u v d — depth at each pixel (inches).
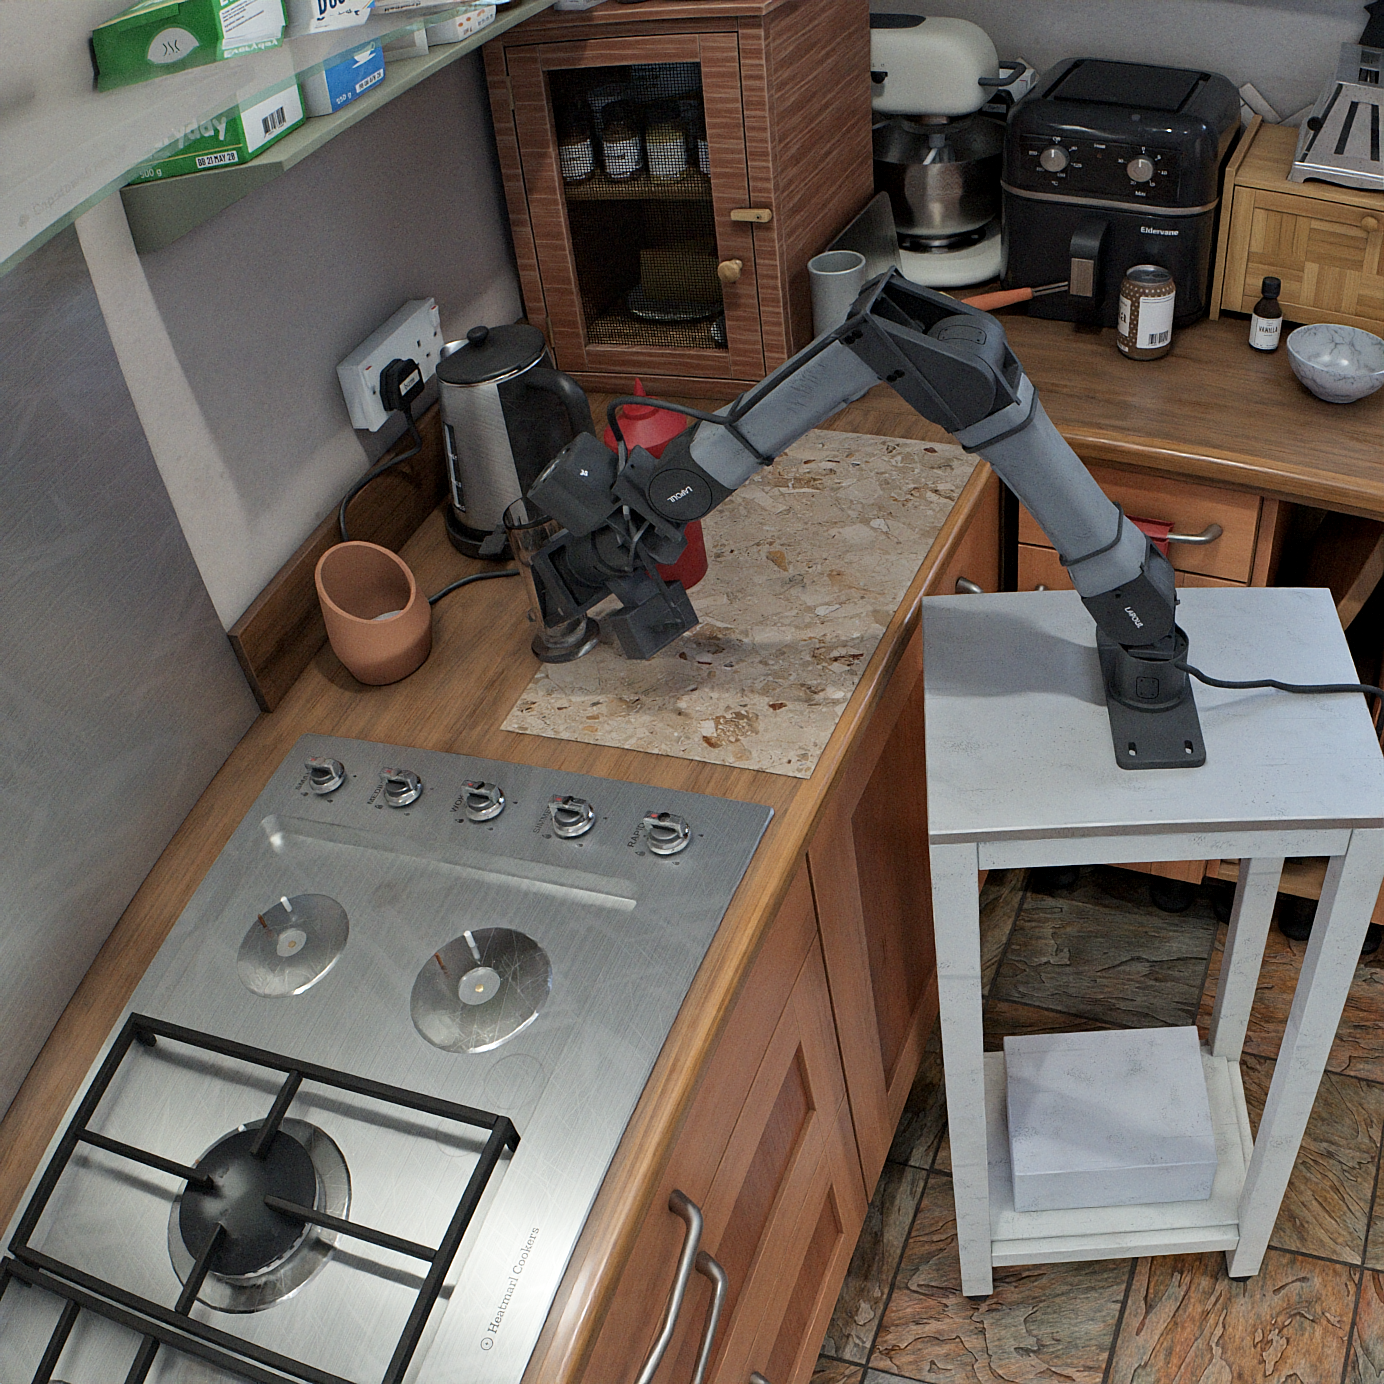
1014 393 39.55
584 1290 38.91
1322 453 61.30
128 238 33.47
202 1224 38.70
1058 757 48.93
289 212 40.81
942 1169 82.25
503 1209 39.84
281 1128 41.53
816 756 49.56
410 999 44.42
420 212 48.57
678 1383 50.42
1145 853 49.00
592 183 52.62
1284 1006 89.26
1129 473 62.88
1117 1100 73.56
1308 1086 62.76
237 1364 35.81
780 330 58.13
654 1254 44.74
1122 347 64.41
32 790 38.43
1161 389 63.50
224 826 47.24
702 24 45.03
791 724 50.35
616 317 64.47
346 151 42.22
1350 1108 85.73
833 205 58.30
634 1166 41.01
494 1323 38.01
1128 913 92.32
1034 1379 76.05
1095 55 64.62
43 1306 37.66
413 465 54.51
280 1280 38.86
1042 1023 87.65
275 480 46.65
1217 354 65.68
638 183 53.92
